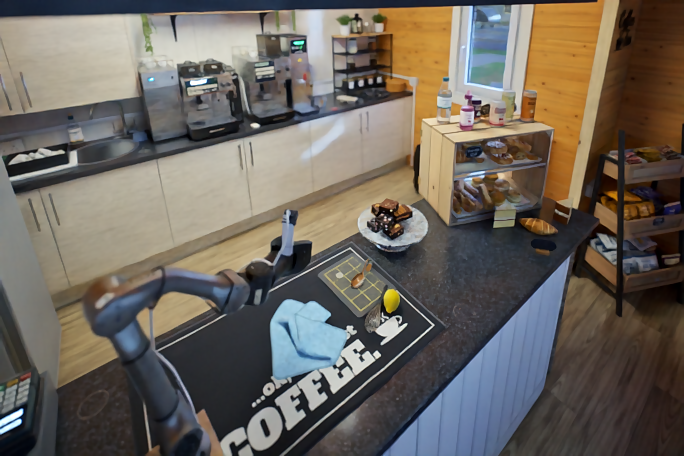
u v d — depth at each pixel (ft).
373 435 2.525
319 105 10.399
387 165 12.660
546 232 4.603
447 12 10.518
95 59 7.166
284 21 10.716
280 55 9.361
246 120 9.524
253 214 9.366
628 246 7.220
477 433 4.003
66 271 6.955
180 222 8.174
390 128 12.030
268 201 9.573
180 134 8.304
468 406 3.630
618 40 6.621
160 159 7.591
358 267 4.109
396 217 4.364
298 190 10.135
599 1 7.361
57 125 7.841
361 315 3.475
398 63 12.650
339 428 2.571
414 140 12.750
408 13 11.789
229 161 8.601
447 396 3.226
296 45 9.666
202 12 1.812
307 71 10.086
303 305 3.607
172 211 8.001
